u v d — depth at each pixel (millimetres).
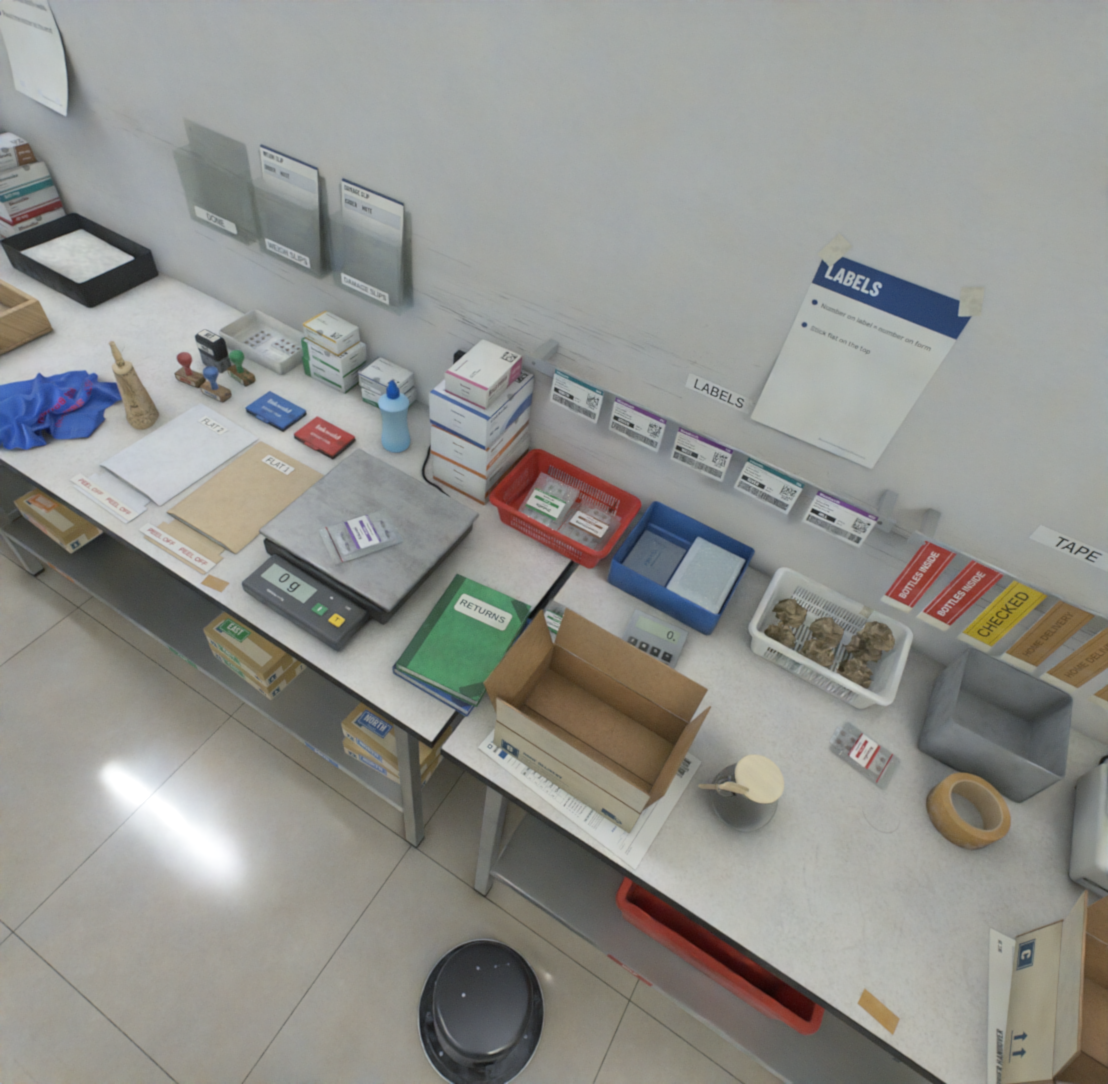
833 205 977
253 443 1551
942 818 1132
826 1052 1395
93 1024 1493
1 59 1735
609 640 1133
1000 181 868
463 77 1143
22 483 2096
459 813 1832
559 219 1210
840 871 1093
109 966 1556
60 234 1934
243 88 1395
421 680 1203
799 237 1026
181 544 1358
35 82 1671
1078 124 804
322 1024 1525
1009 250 905
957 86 835
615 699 1205
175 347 1731
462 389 1345
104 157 1760
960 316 978
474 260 1358
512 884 1531
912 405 1087
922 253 957
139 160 1696
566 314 1324
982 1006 998
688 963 1467
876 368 1082
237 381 1674
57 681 1953
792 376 1158
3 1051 1456
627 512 1477
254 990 1552
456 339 1513
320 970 1586
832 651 1312
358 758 1659
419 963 1612
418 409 1672
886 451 1159
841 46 868
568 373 1309
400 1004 1560
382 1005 1556
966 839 1114
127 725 1894
